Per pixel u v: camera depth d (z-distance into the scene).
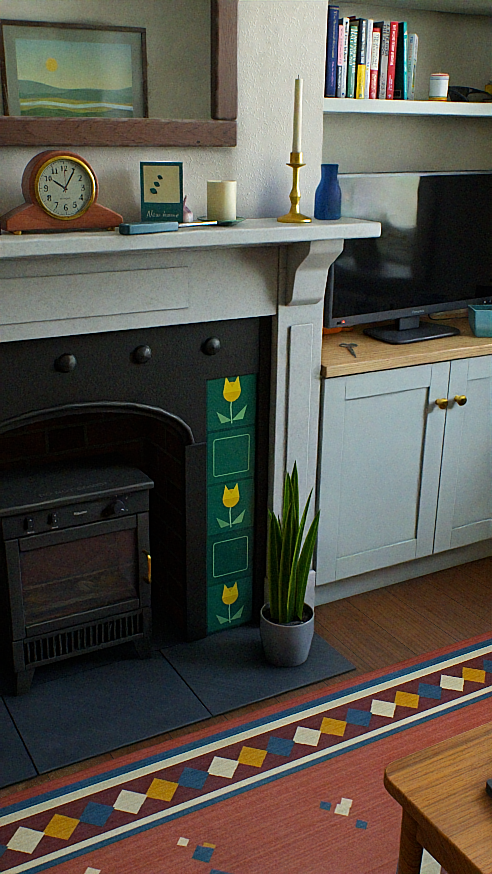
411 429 2.600
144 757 2.022
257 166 2.143
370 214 2.469
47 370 2.024
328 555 2.578
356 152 2.677
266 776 1.968
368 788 1.937
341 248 2.155
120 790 1.921
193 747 2.057
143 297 2.049
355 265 2.490
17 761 2.001
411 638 2.521
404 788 1.313
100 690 2.256
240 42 2.027
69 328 1.990
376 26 2.363
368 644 2.489
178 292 2.089
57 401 2.059
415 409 2.584
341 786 1.941
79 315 1.985
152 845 1.775
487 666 2.384
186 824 1.829
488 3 2.486
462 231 2.705
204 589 2.435
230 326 2.227
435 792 1.306
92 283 1.978
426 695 2.258
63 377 2.048
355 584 2.738
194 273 2.102
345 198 2.401
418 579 2.853
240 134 2.096
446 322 2.914
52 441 2.409
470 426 2.719
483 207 2.729
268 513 2.457
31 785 1.940
